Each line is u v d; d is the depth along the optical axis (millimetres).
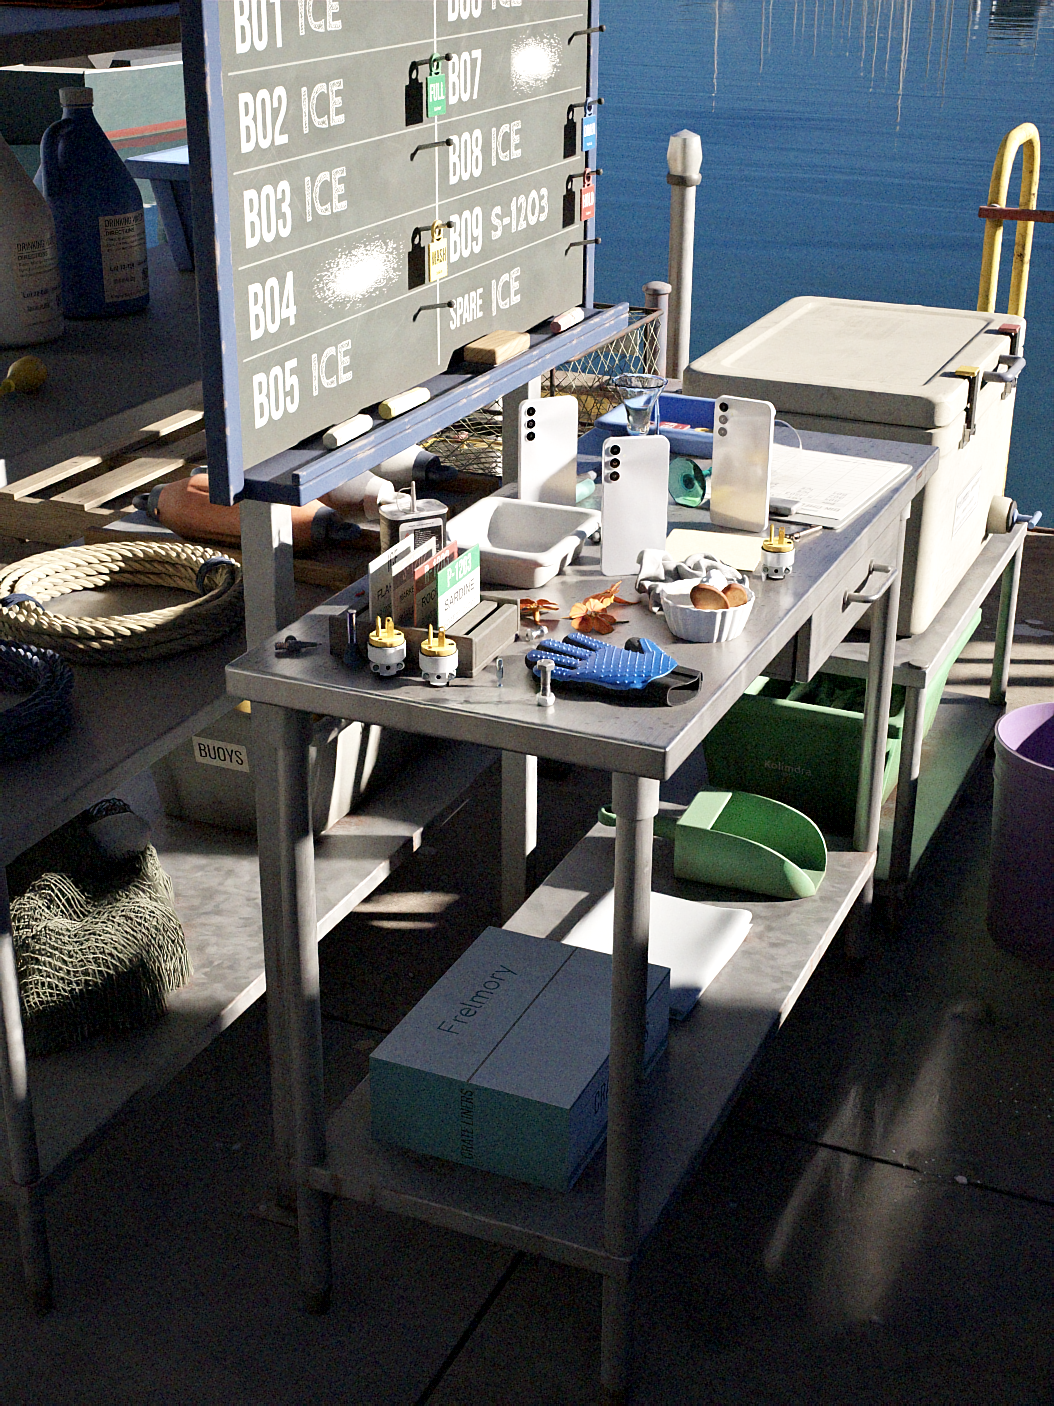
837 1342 2369
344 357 2234
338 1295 2441
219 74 1895
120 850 2728
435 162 2361
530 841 3114
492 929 2584
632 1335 2216
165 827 3183
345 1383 2300
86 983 2612
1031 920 3152
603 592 2233
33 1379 2304
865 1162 2697
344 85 2131
